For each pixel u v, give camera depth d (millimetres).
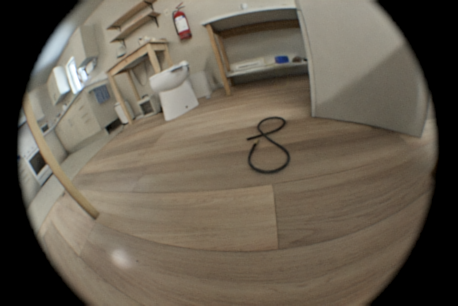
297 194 355
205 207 404
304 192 352
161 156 735
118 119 2307
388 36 192
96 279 206
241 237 303
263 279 209
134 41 1501
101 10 1046
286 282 190
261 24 1279
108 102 1899
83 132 1859
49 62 1126
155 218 404
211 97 1542
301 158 458
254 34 1416
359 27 267
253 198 388
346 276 146
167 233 351
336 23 323
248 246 280
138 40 1497
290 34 1342
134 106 2131
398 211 175
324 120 605
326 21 344
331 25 342
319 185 352
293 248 246
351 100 477
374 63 314
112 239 347
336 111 555
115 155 991
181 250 302
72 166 1350
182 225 367
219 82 1819
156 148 839
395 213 177
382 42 232
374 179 283
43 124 1660
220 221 354
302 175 400
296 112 741
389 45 214
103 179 719
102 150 1289
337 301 112
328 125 564
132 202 489
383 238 157
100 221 425
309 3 328
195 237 328
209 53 1613
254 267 236
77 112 1612
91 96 1547
